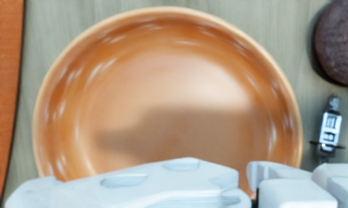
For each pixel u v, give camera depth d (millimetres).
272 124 211
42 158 188
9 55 197
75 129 203
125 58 198
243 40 182
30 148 214
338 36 192
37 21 199
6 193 218
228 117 209
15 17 193
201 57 202
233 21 207
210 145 211
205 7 204
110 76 200
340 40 193
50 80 179
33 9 198
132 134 206
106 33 179
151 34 192
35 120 182
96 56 190
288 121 198
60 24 200
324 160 214
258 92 207
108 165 211
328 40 193
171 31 191
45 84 179
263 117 212
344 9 190
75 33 202
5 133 206
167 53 200
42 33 201
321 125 215
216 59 202
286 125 202
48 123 188
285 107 196
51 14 199
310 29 212
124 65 199
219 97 206
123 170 54
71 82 190
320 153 212
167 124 206
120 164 210
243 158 217
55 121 192
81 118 203
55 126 193
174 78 202
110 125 205
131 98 203
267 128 213
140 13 175
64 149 200
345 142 229
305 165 231
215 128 210
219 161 214
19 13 193
